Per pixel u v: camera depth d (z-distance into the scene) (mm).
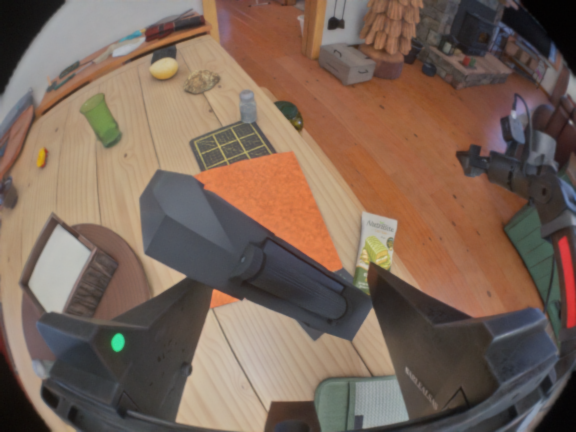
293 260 87
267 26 2596
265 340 422
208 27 1146
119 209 523
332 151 1629
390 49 1826
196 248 68
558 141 1053
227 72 776
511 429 157
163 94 720
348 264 492
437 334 67
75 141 629
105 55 1045
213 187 548
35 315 349
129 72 808
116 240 449
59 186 548
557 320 1018
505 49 2678
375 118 1817
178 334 86
